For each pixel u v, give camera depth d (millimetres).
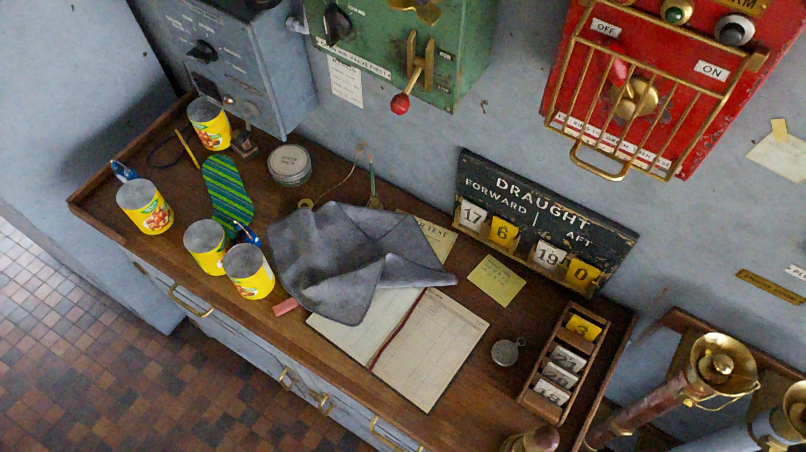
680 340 1034
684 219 842
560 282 1117
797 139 644
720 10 496
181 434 1853
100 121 1335
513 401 1034
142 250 1178
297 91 1083
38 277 2124
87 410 1889
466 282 1150
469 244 1194
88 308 2066
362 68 808
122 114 1380
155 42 1390
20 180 1232
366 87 1036
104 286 1729
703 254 878
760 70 518
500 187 1015
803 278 801
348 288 1118
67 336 2013
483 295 1136
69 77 1215
